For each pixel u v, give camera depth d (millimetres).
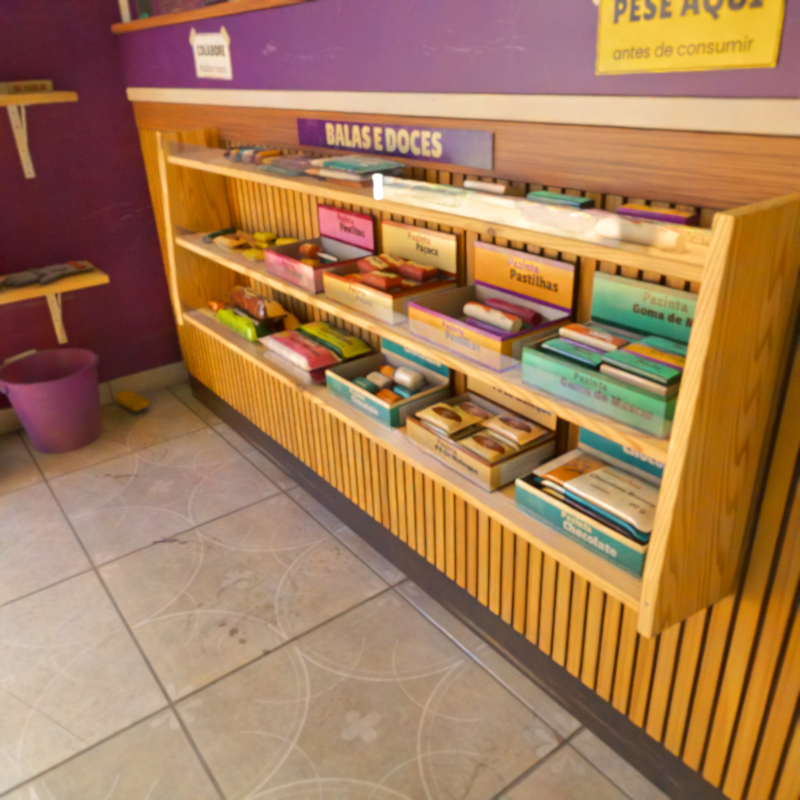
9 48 1822
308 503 1719
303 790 1044
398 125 1027
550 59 782
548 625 1102
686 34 652
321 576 1474
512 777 1048
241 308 1477
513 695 1184
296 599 1414
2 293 1825
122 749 1120
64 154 1977
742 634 809
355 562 1511
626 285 781
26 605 1432
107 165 2052
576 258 842
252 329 1388
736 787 886
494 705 1165
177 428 2106
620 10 697
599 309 820
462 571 1260
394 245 1113
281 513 1687
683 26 652
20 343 2071
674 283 745
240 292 1476
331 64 1116
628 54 704
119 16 1946
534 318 890
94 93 1971
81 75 1938
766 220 572
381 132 1064
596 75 741
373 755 1091
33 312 2064
